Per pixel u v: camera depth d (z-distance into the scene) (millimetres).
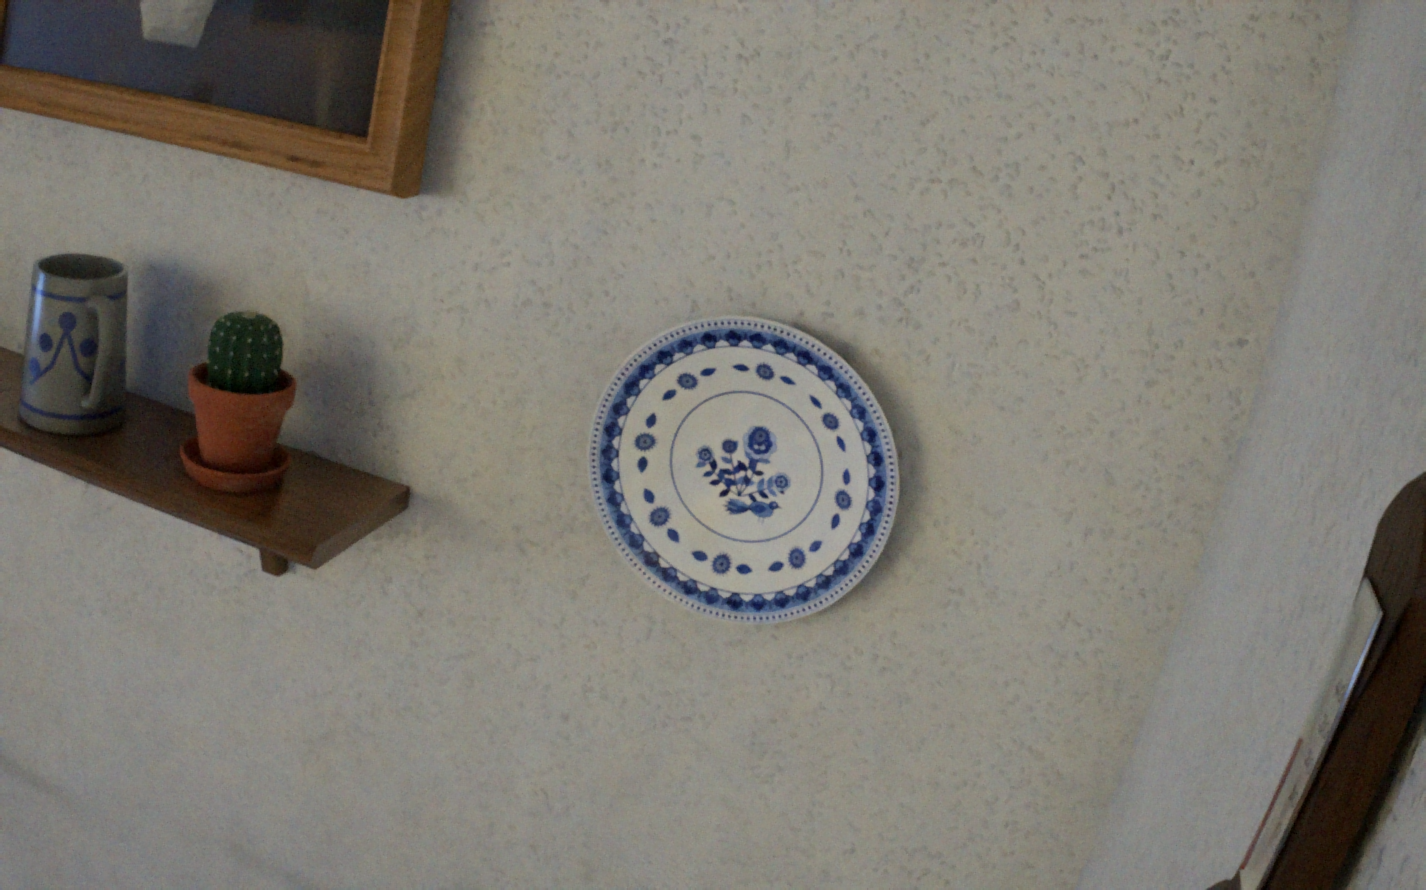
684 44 998
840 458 1034
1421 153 591
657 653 1133
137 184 1172
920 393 1013
